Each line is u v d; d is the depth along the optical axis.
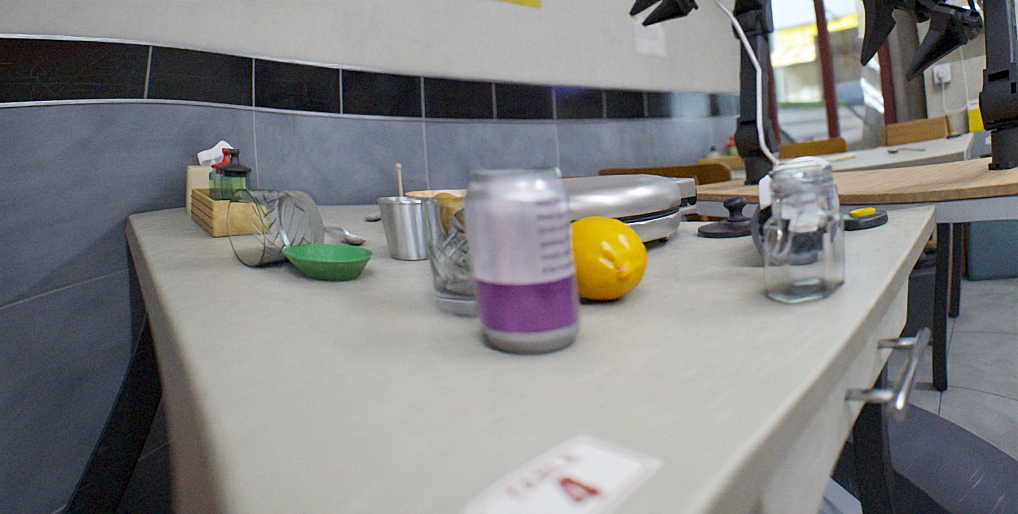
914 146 1.758
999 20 0.690
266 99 1.037
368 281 0.444
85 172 0.736
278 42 1.098
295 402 0.194
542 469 0.152
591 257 0.396
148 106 0.810
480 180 0.313
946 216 0.603
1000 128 0.657
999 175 0.594
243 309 0.308
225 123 0.934
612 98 2.043
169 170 0.817
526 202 0.302
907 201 0.665
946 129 2.342
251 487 0.152
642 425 0.189
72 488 0.711
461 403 0.207
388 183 1.265
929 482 0.622
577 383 0.242
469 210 0.308
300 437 0.171
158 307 0.342
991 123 0.668
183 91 0.867
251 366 0.227
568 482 0.145
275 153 1.026
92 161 0.743
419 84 1.410
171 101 0.842
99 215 0.739
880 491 0.509
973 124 2.201
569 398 0.221
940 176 0.739
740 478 0.150
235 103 0.966
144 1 0.839
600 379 0.247
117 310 0.739
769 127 1.145
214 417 0.191
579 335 0.327
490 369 0.257
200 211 0.626
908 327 1.484
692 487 0.139
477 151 1.519
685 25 2.567
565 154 1.796
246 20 1.032
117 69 0.784
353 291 0.399
